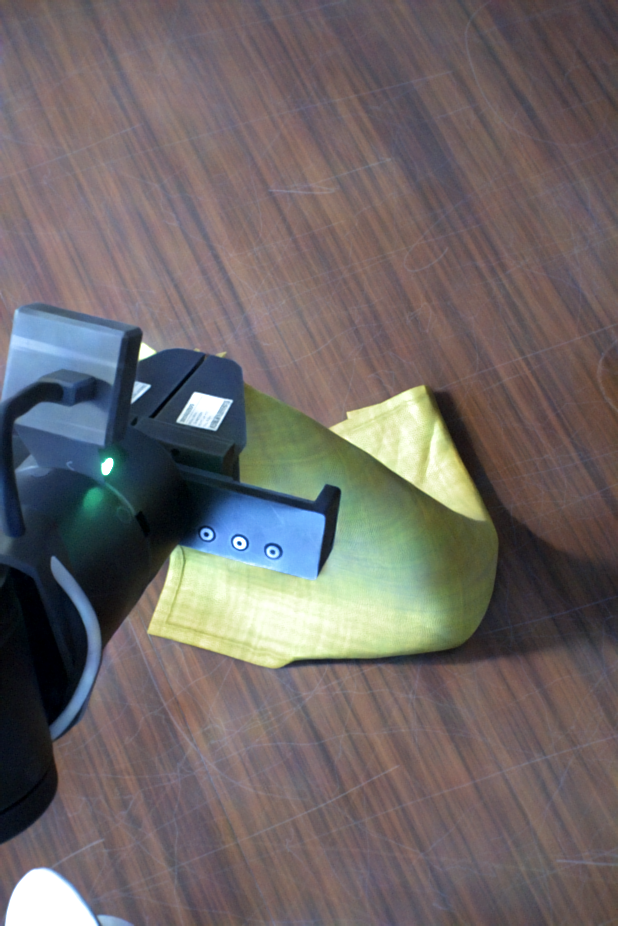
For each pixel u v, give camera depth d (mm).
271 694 830
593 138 966
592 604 849
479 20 1001
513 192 951
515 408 895
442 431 879
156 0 1009
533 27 999
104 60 990
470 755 817
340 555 777
